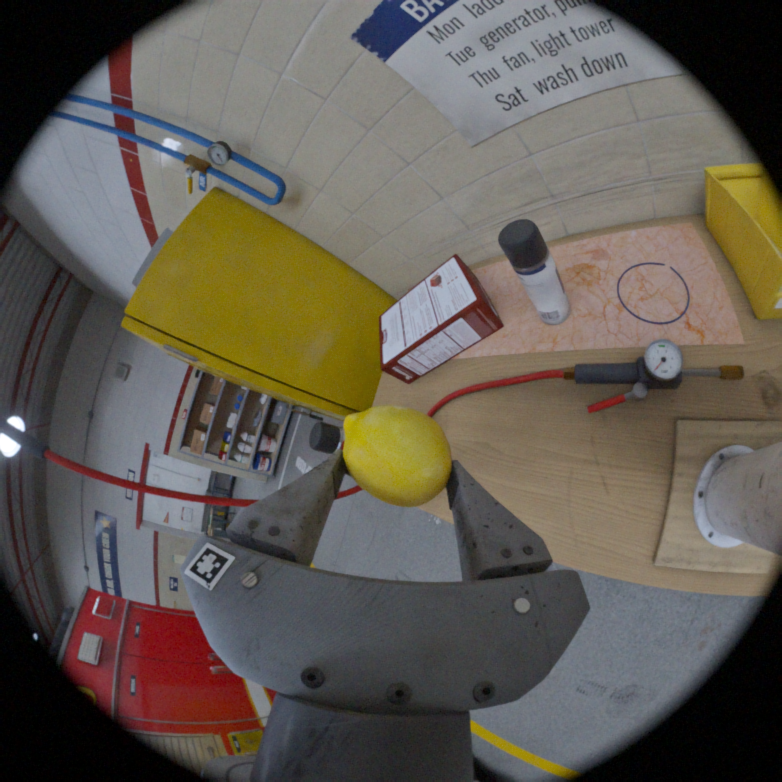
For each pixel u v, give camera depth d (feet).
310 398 2.227
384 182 1.358
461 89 0.577
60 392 4.875
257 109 0.749
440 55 0.405
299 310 2.123
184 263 1.388
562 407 1.031
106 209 1.335
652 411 0.653
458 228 1.612
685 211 0.468
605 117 0.370
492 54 0.328
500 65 0.374
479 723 1.230
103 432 6.874
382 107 0.780
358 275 2.542
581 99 0.357
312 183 1.442
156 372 9.260
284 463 11.796
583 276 1.094
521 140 0.762
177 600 7.862
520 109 0.577
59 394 4.819
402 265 2.273
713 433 0.365
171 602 7.509
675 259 0.592
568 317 1.130
